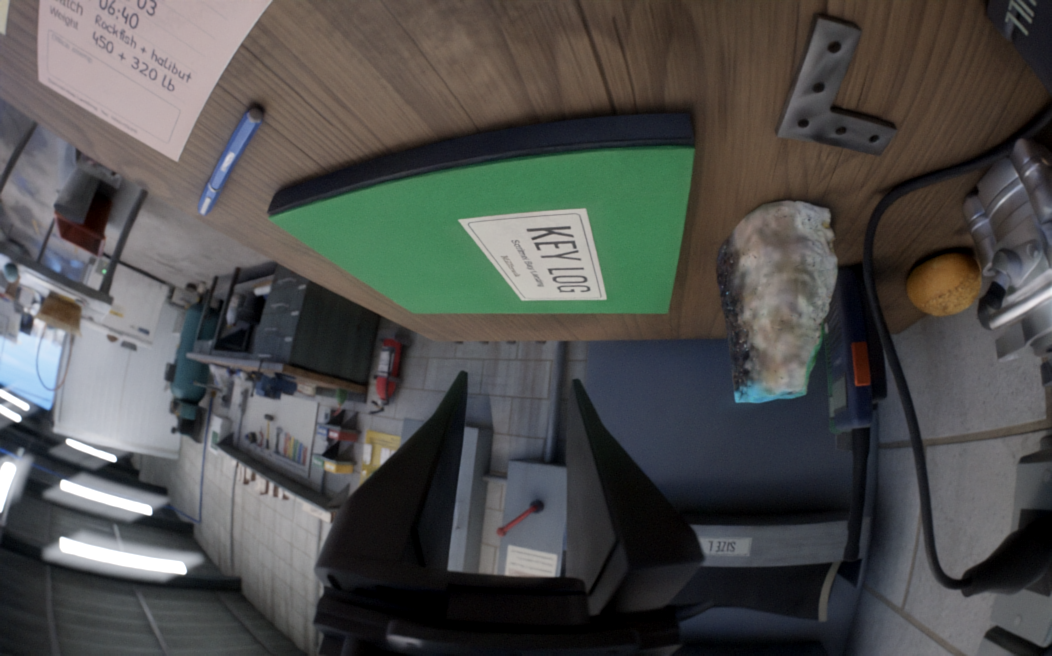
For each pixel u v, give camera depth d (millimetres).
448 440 106
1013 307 62
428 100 135
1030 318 53
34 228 1602
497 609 60
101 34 51
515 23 98
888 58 63
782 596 283
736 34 85
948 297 143
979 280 122
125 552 1701
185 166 165
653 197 156
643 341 524
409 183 165
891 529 255
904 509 239
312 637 1946
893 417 305
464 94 132
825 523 284
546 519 1496
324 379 2030
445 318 444
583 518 104
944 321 208
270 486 2296
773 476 391
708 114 123
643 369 512
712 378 467
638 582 72
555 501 1508
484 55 112
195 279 3082
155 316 3094
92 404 2496
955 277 133
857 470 167
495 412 1945
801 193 150
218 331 2480
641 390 504
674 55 100
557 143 138
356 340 2309
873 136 98
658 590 75
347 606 59
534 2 89
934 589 134
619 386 518
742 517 370
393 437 2155
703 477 431
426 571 64
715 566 330
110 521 2029
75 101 76
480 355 2091
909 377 275
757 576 305
